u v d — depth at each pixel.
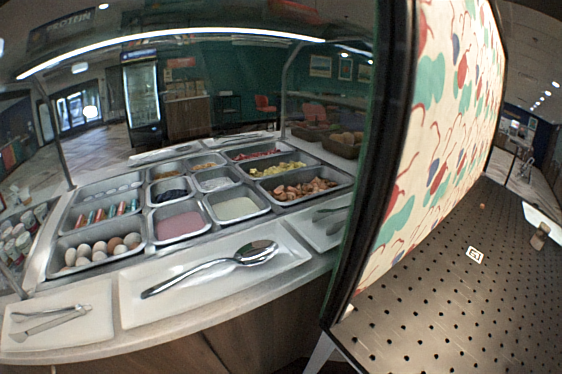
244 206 0.640
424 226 0.521
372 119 0.191
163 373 0.360
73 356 0.175
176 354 0.347
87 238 0.446
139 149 3.792
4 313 0.135
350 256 0.281
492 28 0.361
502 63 0.641
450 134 0.354
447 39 0.212
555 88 1.170
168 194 0.680
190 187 0.662
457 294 0.398
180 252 0.427
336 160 0.905
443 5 0.173
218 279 0.369
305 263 0.419
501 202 0.800
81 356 0.185
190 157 0.886
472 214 0.705
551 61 0.690
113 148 4.010
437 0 0.162
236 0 3.214
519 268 0.413
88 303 0.268
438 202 0.510
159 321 0.284
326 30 4.933
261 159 0.873
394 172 0.207
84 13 0.221
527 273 0.383
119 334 0.243
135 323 0.262
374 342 0.333
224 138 1.040
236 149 0.982
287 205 0.604
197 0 0.373
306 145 1.068
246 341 0.469
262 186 0.712
